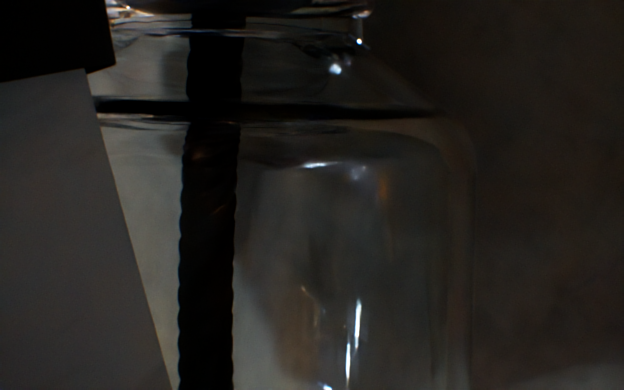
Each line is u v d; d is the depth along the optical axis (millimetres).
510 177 153
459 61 149
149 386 74
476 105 151
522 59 148
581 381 162
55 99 69
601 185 152
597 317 158
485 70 149
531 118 150
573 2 145
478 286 159
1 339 63
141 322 74
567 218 154
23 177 66
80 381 68
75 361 68
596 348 160
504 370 162
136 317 74
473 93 150
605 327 158
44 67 67
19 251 65
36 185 67
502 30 147
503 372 163
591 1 144
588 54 147
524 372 162
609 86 148
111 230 73
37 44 66
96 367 69
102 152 73
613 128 149
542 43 147
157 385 75
